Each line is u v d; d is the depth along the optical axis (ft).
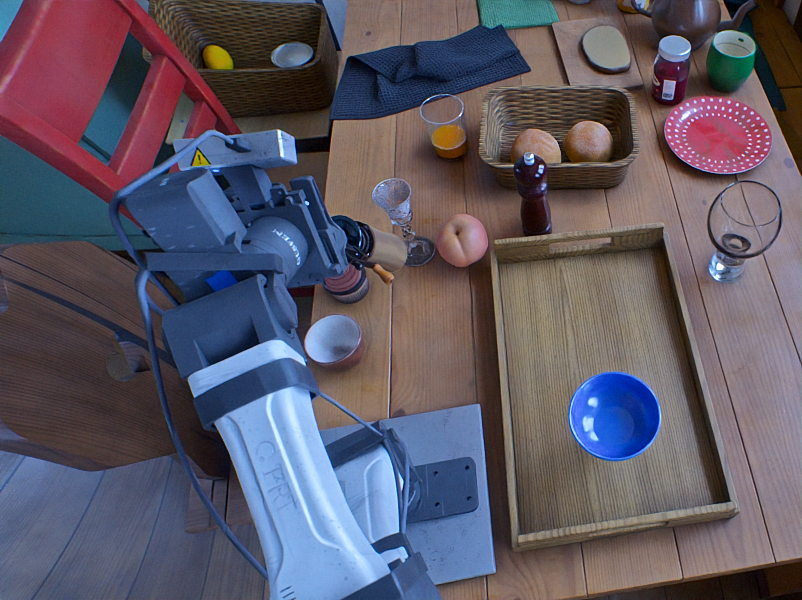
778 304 2.941
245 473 1.173
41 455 2.425
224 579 4.503
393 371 2.704
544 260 2.999
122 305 2.821
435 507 2.347
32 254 2.520
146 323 1.299
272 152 1.550
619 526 2.217
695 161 3.333
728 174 3.357
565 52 3.785
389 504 1.760
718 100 3.572
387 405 2.624
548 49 3.852
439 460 2.472
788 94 5.139
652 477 2.474
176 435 1.357
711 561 2.345
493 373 2.713
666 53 3.317
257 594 4.457
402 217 2.720
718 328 2.864
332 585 1.120
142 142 3.471
